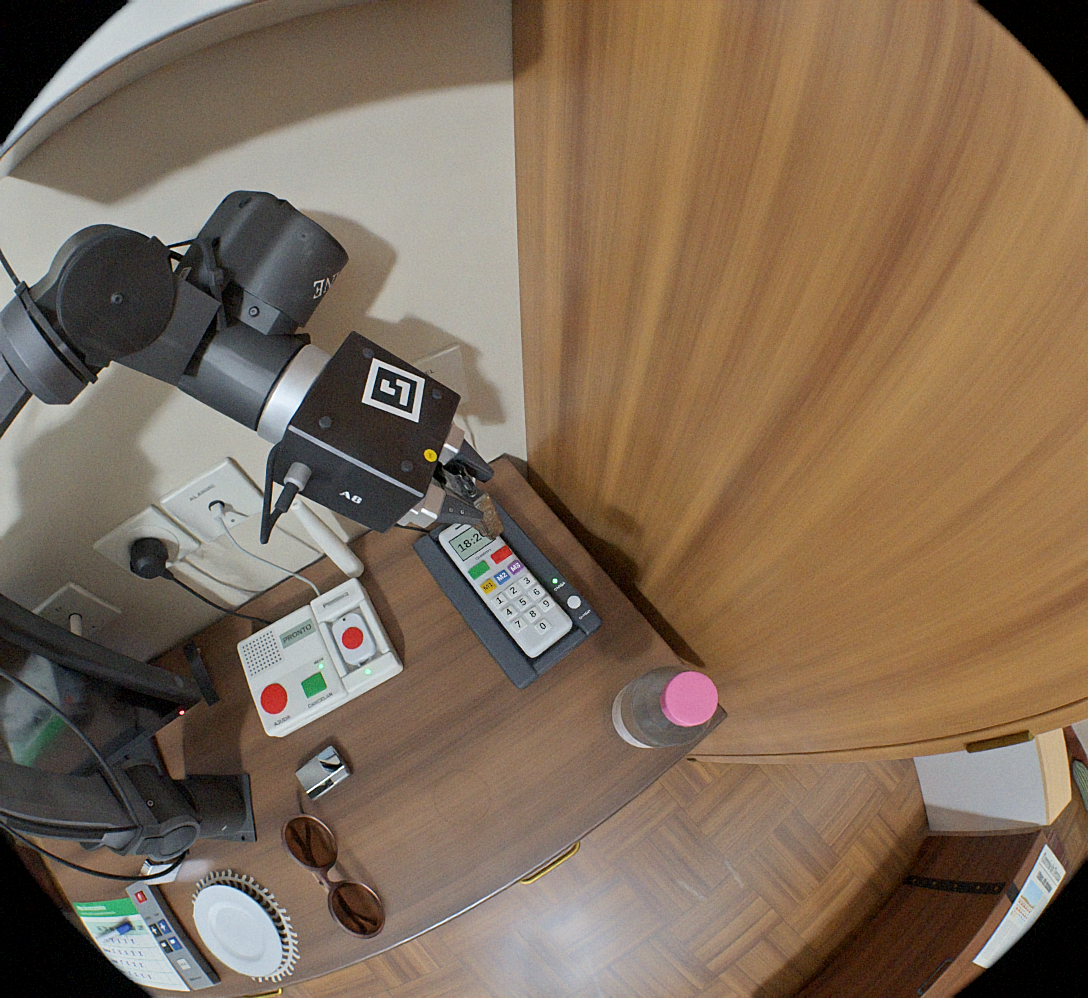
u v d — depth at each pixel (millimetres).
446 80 231
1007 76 52
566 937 771
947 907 498
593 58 194
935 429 165
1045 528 128
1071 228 70
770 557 317
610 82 199
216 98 154
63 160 107
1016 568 148
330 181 244
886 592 232
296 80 176
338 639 428
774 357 228
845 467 222
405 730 410
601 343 361
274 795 356
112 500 282
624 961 727
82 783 172
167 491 320
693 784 998
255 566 461
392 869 328
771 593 336
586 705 431
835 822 903
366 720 413
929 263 131
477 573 458
